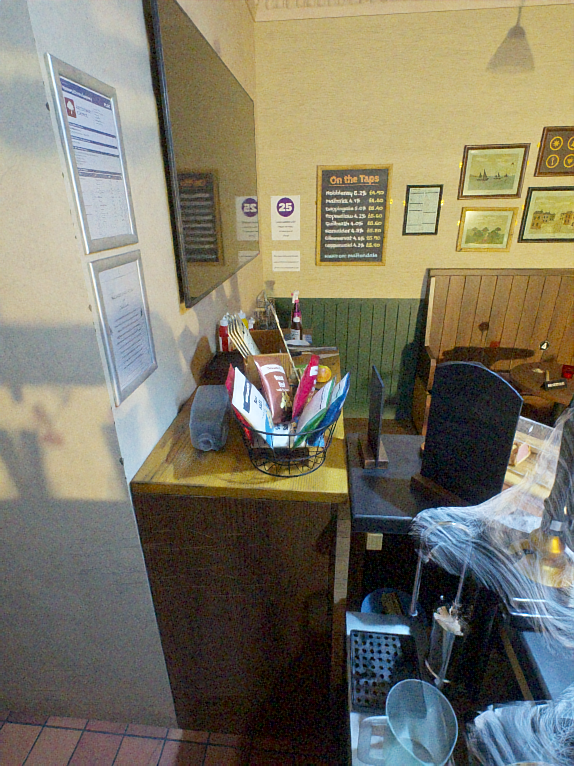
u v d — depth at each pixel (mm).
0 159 759
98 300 869
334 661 1682
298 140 2765
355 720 804
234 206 1914
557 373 2542
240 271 2327
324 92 2643
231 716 1410
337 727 1472
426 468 974
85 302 855
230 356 1756
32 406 973
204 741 1439
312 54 2569
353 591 1402
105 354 918
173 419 1348
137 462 1094
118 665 1355
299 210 2936
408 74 2563
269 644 1238
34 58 689
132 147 1023
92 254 861
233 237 1910
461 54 2499
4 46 687
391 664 883
